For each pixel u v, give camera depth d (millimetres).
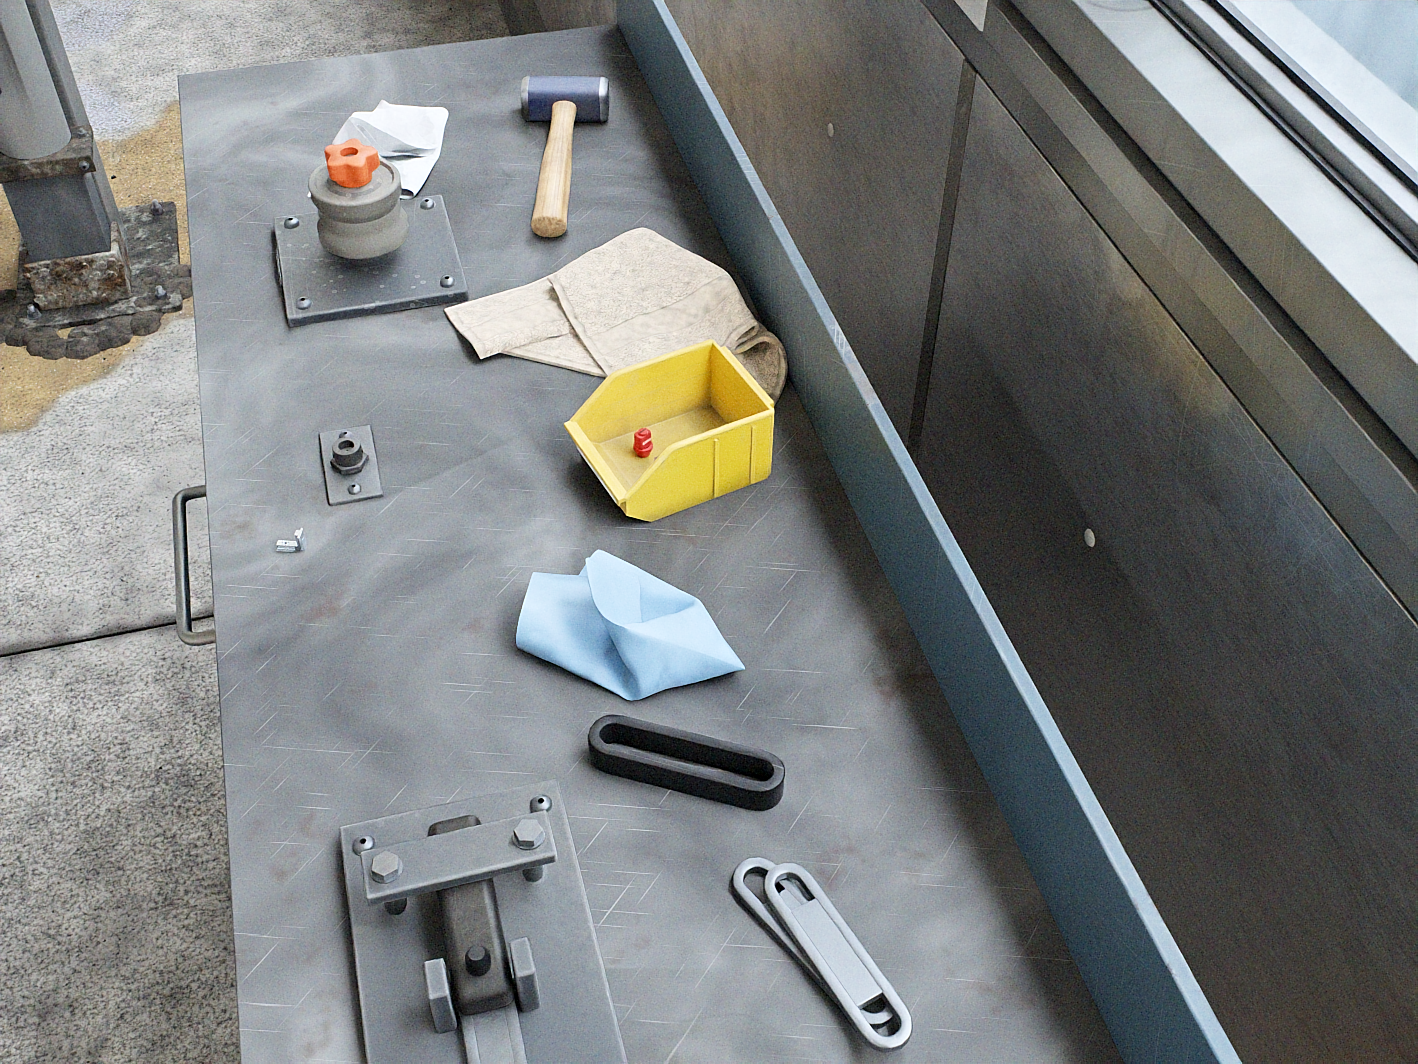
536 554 1207
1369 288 818
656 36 1630
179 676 2257
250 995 940
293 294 1423
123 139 3296
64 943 1950
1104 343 1088
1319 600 890
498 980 897
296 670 1121
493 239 1510
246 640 1141
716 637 1101
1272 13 1163
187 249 3016
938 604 1084
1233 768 1024
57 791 2112
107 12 3694
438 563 1199
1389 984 897
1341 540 858
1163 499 1047
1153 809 1154
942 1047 921
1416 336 789
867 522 1213
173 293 2893
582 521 1233
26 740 2172
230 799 1041
